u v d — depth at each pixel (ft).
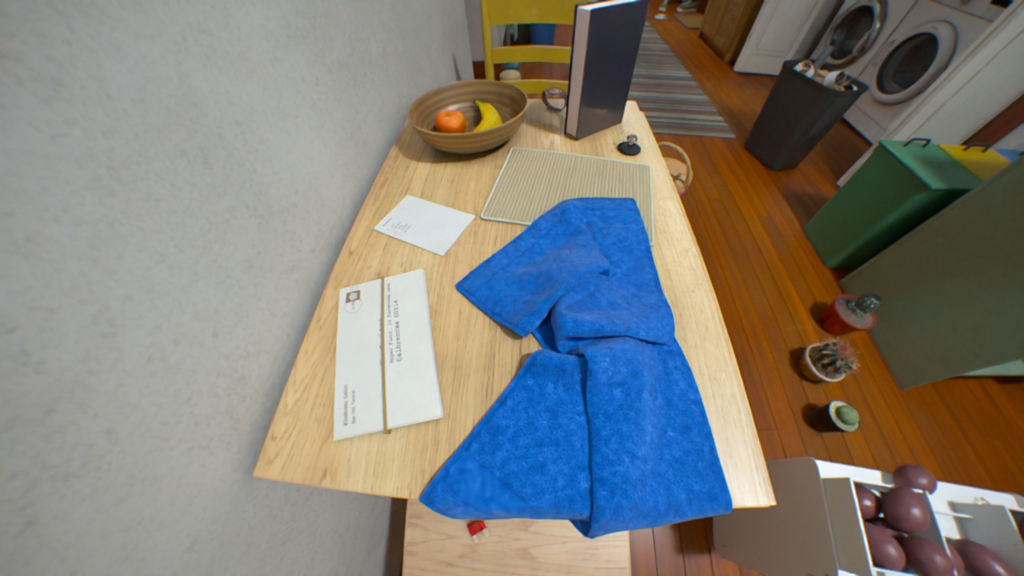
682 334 1.155
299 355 1.165
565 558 1.507
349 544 1.538
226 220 0.880
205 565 0.786
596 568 1.475
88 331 0.560
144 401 0.663
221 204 0.859
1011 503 1.572
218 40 0.795
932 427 2.964
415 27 2.234
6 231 0.444
